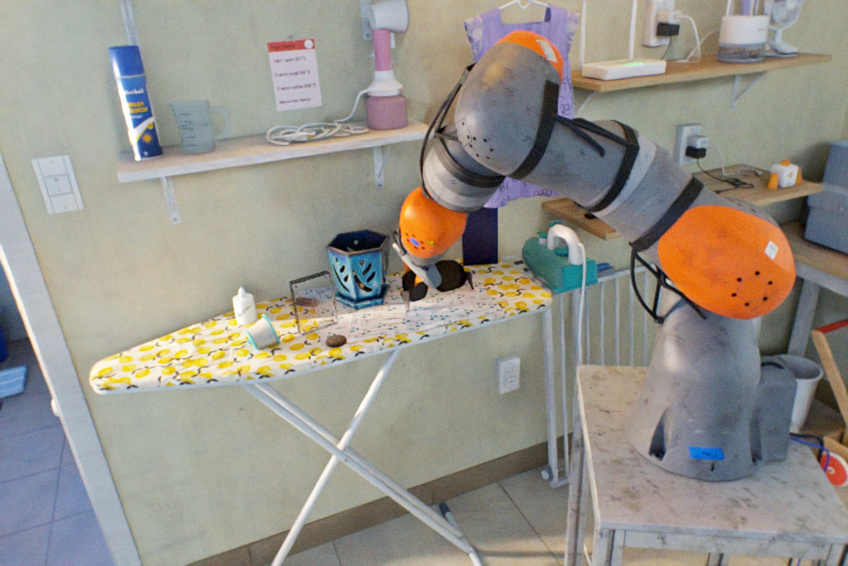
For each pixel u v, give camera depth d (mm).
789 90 2069
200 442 1704
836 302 2387
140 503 1702
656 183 899
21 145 1284
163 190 1421
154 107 1353
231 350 1355
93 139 1331
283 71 1425
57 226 1367
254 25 1369
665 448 1092
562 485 2187
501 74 857
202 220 1483
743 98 2003
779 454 1075
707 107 1959
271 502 1874
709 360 1010
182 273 1512
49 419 2677
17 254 1346
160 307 1522
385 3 1345
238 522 1854
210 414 1684
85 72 1280
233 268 1557
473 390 2021
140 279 1478
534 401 2150
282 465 1839
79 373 1505
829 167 2050
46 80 1259
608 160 888
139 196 1409
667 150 1820
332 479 1932
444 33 1542
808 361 2381
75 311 1448
